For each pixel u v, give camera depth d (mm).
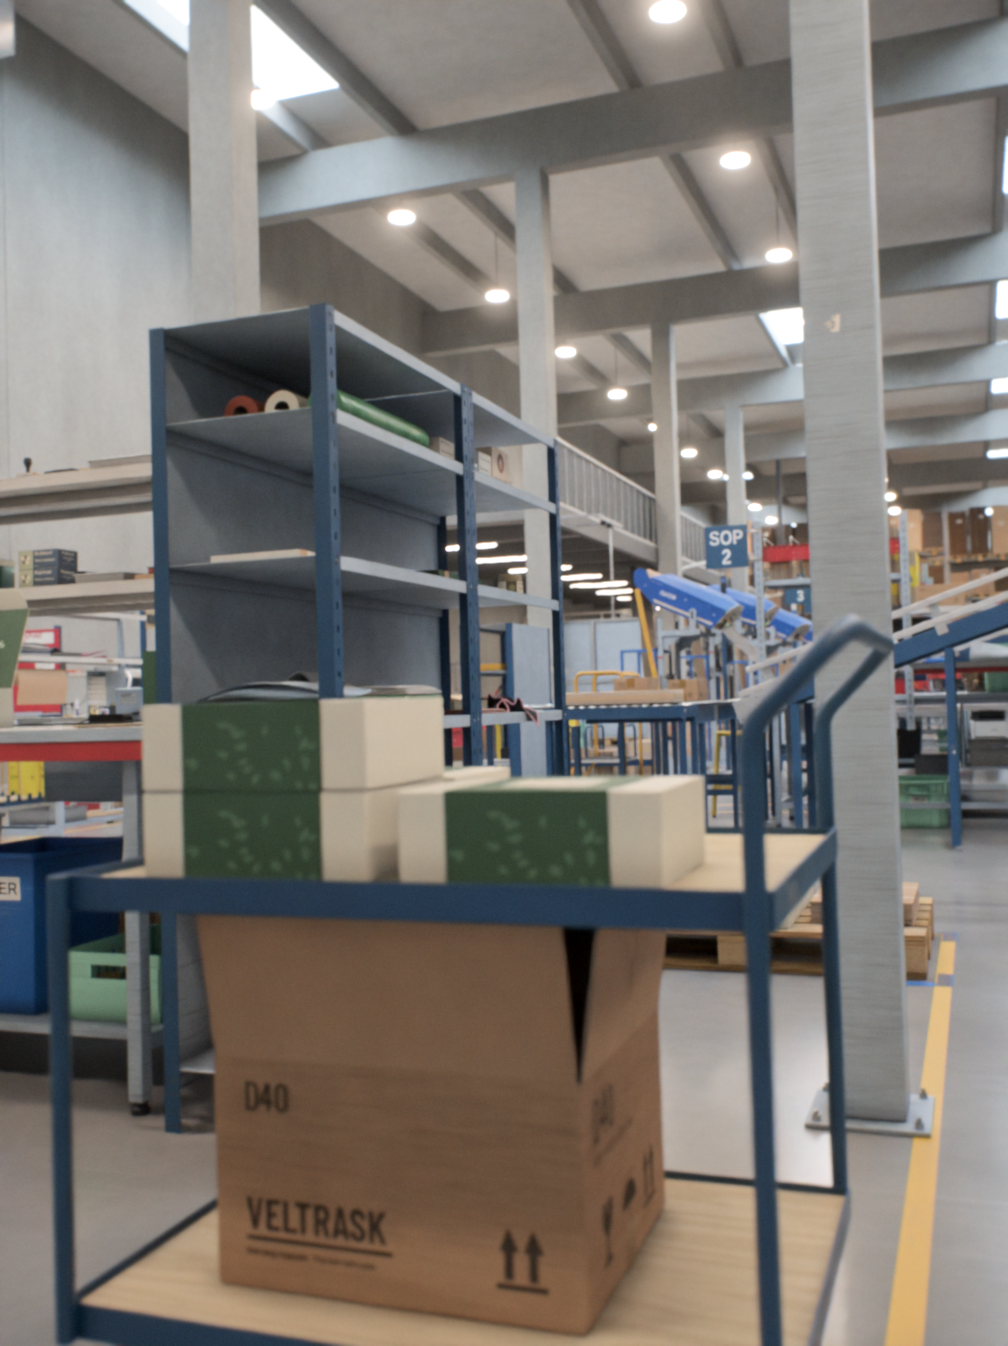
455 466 3438
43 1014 3331
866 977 2774
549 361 20966
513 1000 1517
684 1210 1864
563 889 1395
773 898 1318
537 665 9812
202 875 1627
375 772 1574
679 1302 1582
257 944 1624
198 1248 1782
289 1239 1636
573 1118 1511
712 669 15245
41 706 11807
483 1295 1545
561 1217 1513
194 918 2990
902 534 8613
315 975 1604
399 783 1638
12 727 3484
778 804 8908
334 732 1567
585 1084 1527
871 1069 2767
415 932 1544
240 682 3217
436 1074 1571
